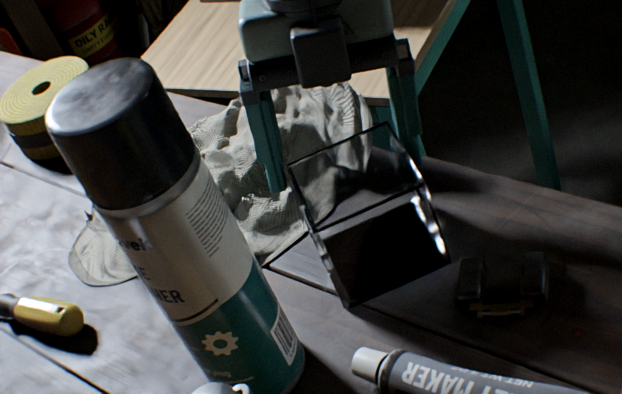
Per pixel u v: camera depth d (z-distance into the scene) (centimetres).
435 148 221.4
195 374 65.6
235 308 55.9
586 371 55.8
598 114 212.0
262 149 64.2
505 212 67.1
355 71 60.6
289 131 75.0
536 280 59.6
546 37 238.1
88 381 68.4
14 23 250.1
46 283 77.8
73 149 47.3
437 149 220.9
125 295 73.7
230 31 135.5
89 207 83.4
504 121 220.5
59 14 268.1
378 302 65.0
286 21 58.6
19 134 89.3
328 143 74.4
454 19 125.8
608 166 199.6
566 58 229.7
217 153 75.8
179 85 129.4
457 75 238.4
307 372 62.6
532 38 239.6
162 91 48.8
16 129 88.9
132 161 47.8
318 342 64.2
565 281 61.1
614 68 221.4
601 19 236.4
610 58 224.5
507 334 59.6
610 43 228.5
